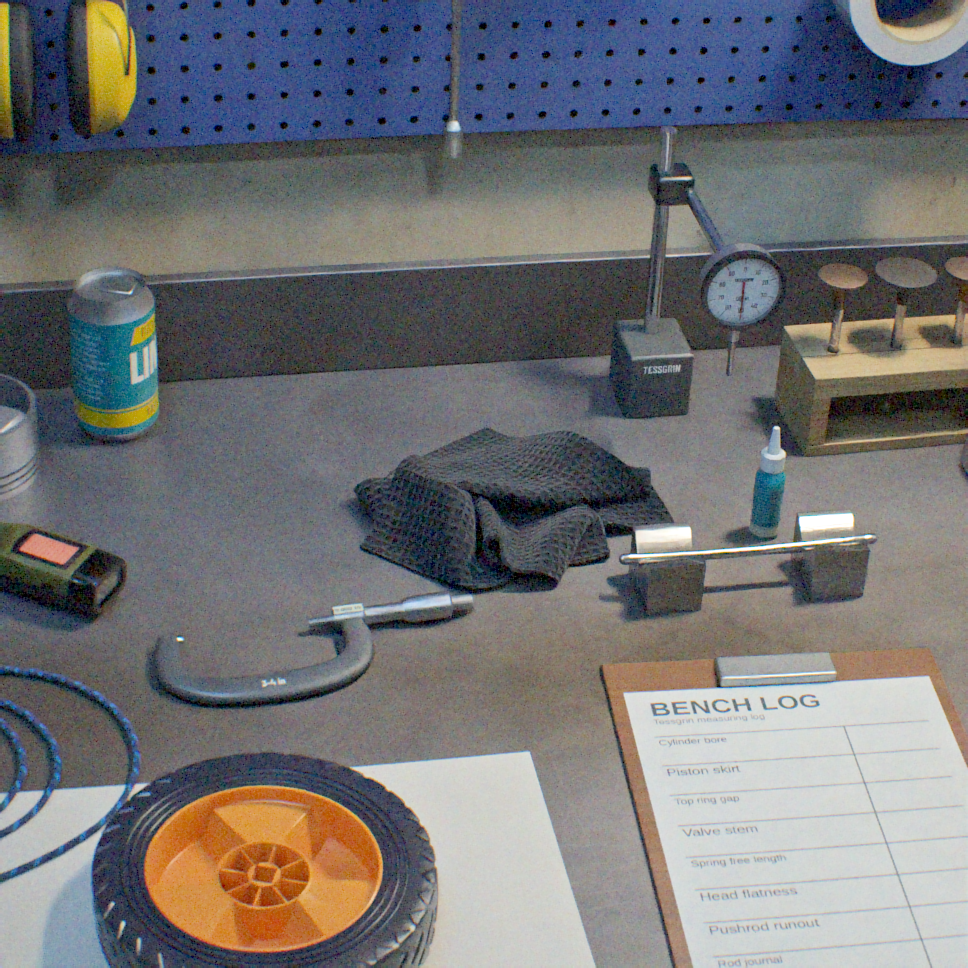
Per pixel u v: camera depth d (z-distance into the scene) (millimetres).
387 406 1740
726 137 1787
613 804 1369
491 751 1403
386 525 1580
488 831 1335
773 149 1802
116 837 1243
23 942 1220
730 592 1565
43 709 1400
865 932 1280
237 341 1742
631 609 1541
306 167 1715
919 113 1788
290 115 1663
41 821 1307
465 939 1256
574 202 1786
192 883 1259
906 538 1636
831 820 1363
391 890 1227
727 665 1476
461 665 1475
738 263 1549
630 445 1717
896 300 1866
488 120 1704
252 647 1473
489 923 1269
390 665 1469
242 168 1702
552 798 1370
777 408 1778
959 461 1730
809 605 1559
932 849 1345
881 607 1562
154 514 1593
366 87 1665
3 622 1472
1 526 1517
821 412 1702
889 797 1384
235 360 1750
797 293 1840
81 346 1623
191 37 1611
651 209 1806
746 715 1445
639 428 1739
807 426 1709
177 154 1683
